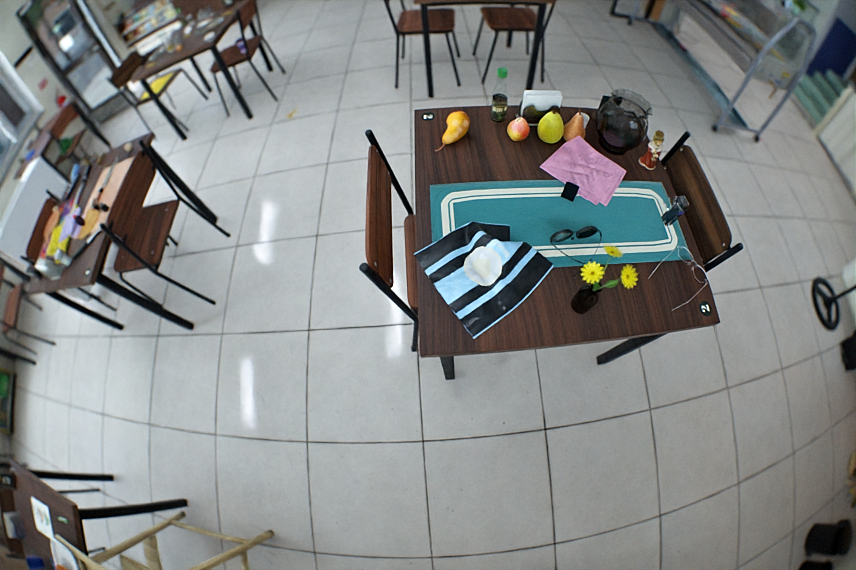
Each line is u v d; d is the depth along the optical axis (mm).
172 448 1305
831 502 948
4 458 985
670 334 1480
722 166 1916
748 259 1625
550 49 2420
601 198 884
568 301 777
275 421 1381
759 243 1668
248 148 2055
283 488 1262
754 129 1957
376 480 1285
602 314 762
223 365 1481
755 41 1425
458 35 2517
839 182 1952
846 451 1059
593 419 1353
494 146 968
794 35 2025
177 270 1702
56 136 1519
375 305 1585
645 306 765
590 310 767
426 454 1327
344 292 1615
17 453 1098
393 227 1745
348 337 1529
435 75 2260
